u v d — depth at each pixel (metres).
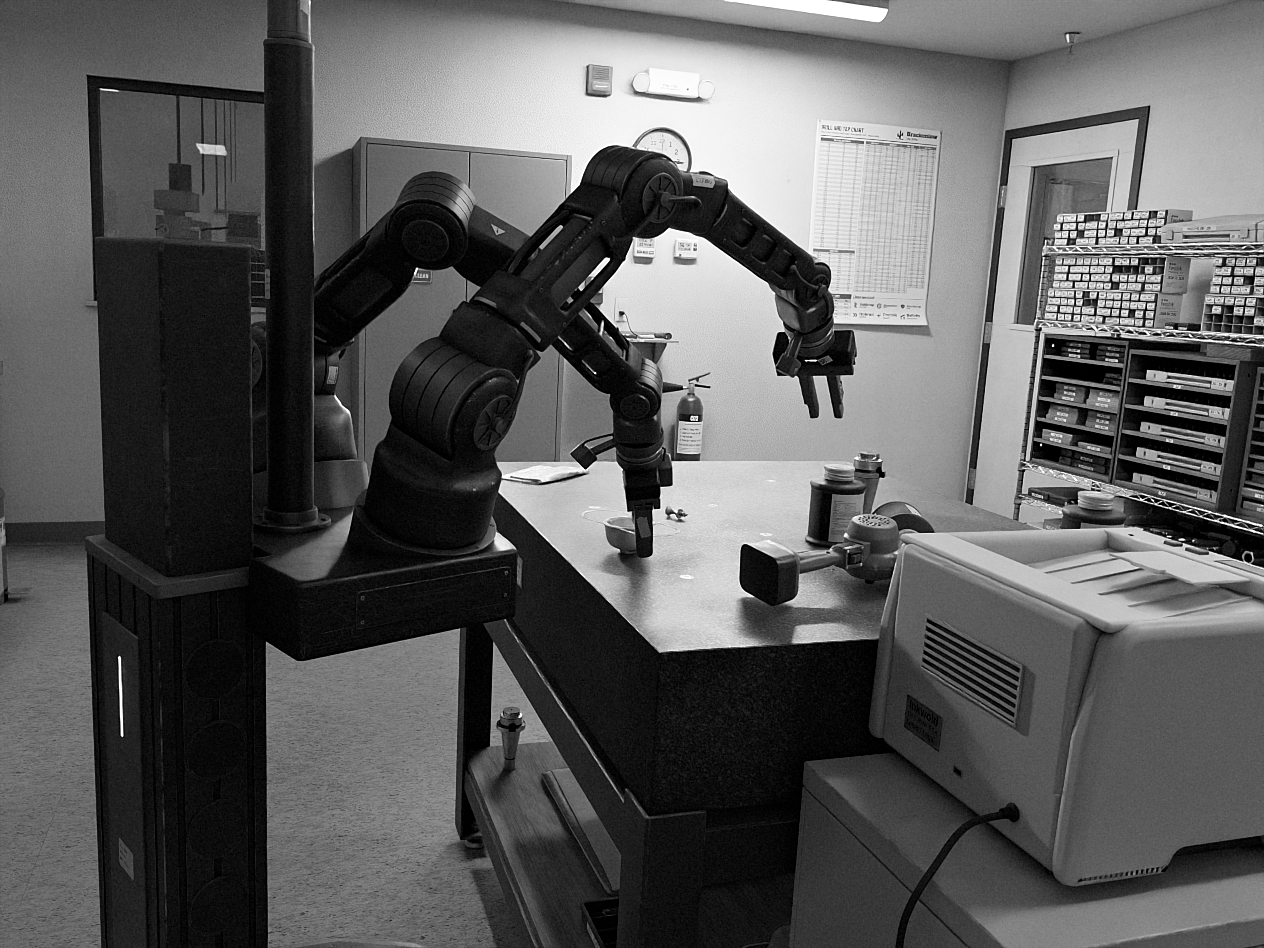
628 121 5.257
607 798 1.394
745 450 5.773
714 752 1.259
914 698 1.217
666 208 1.201
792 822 1.307
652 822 1.240
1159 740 0.977
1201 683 0.980
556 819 2.166
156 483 1.082
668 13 5.175
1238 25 4.475
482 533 1.193
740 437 5.750
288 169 1.171
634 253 5.363
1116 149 5.120
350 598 1.074
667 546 1.698
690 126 5.357
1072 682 0.980
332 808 2.611
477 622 1.185
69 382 4.710
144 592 1.089
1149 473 4.261
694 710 1.241
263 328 1.390
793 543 1.761
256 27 4.683
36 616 3.859
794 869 1.321
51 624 3.785
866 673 1.305
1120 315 4.292
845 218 5.705
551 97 5.123
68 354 4.689
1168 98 4.824
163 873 1.116
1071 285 4.558
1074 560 1.301
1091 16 4.830
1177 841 1.007
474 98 5.016
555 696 1.654
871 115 5.645
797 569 1.403
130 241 1.079
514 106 5.078
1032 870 1.038
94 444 4.786
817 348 1.519
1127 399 4.274
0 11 4.385
